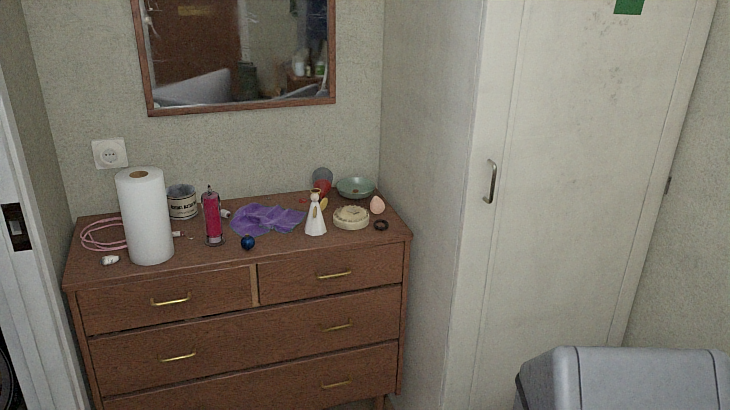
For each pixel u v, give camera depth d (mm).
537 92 1291
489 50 1208
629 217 1559
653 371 1111
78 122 1576
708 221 1444
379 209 1701
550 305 1612
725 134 1369
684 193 1503
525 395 1317
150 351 1526
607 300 1680
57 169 1579
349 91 1785
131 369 1532
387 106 1779
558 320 1650
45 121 1511
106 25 1495
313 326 1663
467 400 1677
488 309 1541
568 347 1135
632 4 1268
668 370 1112
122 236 1575
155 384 1577
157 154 1682
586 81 1320
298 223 1653
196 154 1718
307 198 1805
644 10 1286
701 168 1444
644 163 1489
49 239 1392
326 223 1668
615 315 1716
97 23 1487
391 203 1854
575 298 1632
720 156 1389
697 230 1478
